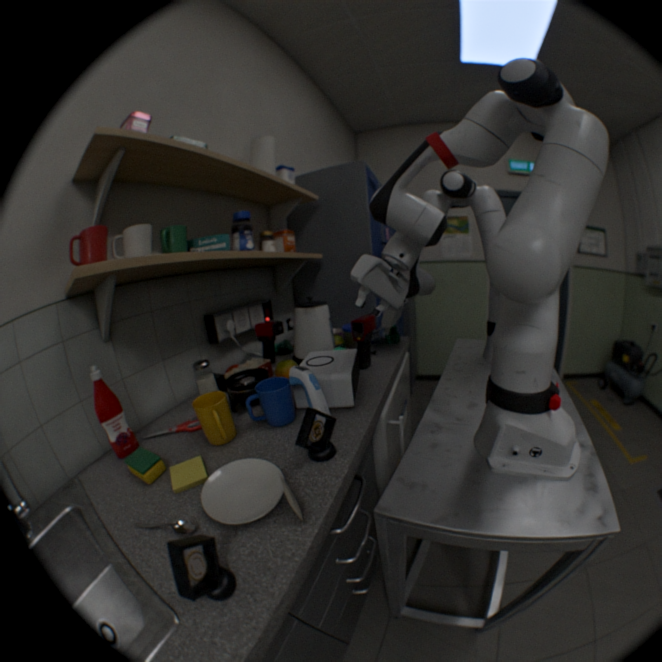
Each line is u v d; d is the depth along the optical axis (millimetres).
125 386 422
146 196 417
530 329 330
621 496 787
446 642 413
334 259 1172
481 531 254
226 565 187
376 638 469
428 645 413
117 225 352
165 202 491
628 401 1565
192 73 315
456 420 524
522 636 331
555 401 313
